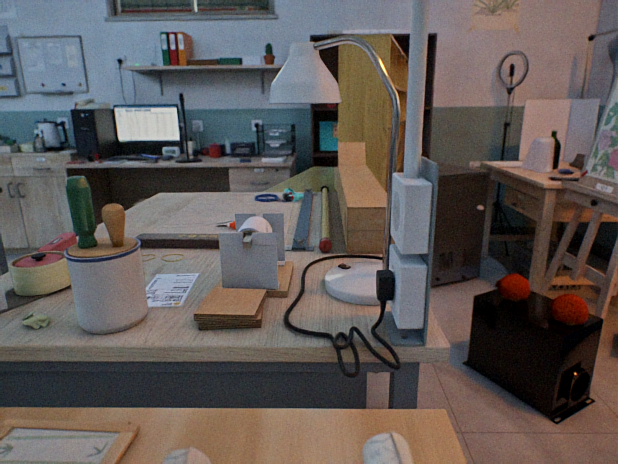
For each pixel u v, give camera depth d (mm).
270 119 3445
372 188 1036
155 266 818
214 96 3405
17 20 3278
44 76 3380
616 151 1848
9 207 3225
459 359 1923
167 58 3129
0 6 3253
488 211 3065
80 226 561
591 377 1637
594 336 1568
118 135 3322
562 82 3326
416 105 491
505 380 1698
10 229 3274
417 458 422
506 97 3365
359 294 650
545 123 2957
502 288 1721
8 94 3380
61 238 843
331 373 631
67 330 584
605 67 3120
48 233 3277
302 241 905
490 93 3359
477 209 2638
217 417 481
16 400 655
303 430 460
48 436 443
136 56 3334
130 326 588
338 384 636
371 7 3206
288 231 1039
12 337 568
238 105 3421
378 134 1556
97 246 580
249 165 2851
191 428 465
